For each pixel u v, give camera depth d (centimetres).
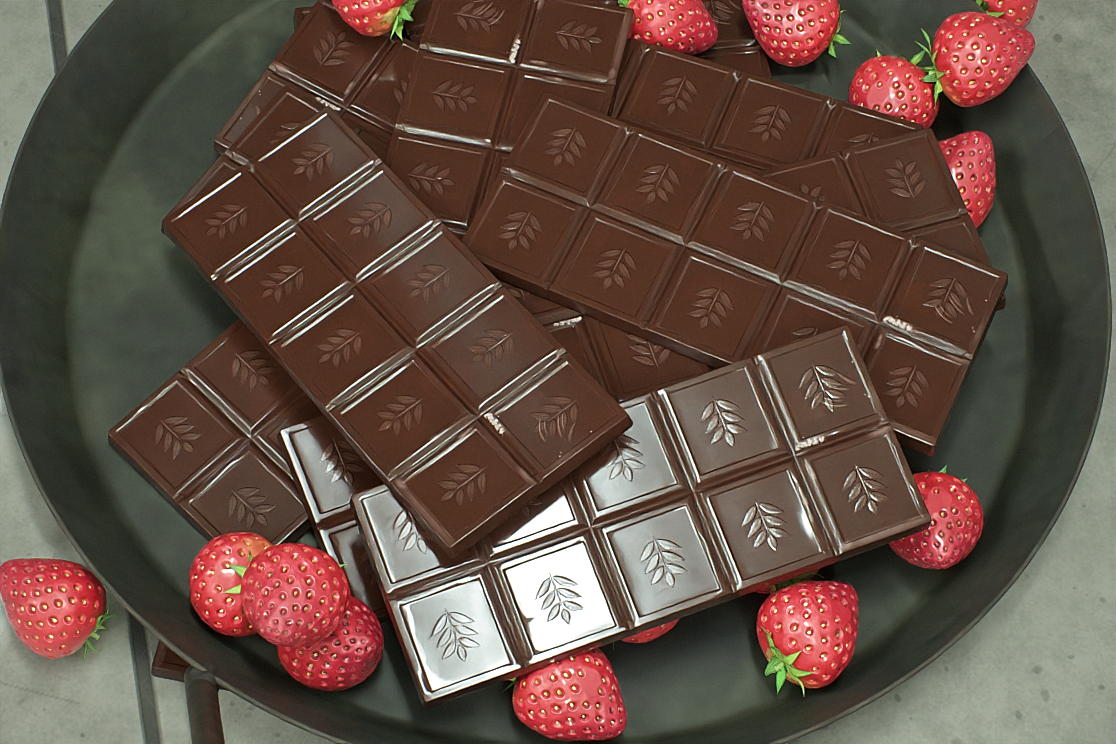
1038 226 99.0
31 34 104.8
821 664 87.7
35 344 94.4
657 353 92.0
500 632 86.8
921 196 95.2
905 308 92.3
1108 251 99.9
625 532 88.0
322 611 84.9
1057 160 98.7
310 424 92.4
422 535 87.8
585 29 99.0
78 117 98.9
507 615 87.1
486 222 93.5
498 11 99.3
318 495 91.7
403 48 100.8
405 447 88.2
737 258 93.0
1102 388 93.1
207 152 100.6
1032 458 94.1
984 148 97.8
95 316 96.8
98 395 95.2
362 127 99.4
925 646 88.8
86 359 95.9
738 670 90.7
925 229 94.5
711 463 88.9
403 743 87.1
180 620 89.4
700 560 87.8
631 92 98.3
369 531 87.7
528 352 89.5
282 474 92.8
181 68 102.4
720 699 90.2
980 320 92.1
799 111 97.8
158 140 100.8
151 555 92.1
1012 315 98.2
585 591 87.3
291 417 93.7
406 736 88.1
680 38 100.5
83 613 88.8
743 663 90.9
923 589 92.5
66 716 90.2
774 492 88.7
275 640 84.2
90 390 95.3
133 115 101.0
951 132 102.3
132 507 93.0
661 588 87.5
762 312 92.1
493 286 91.1
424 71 98.0
